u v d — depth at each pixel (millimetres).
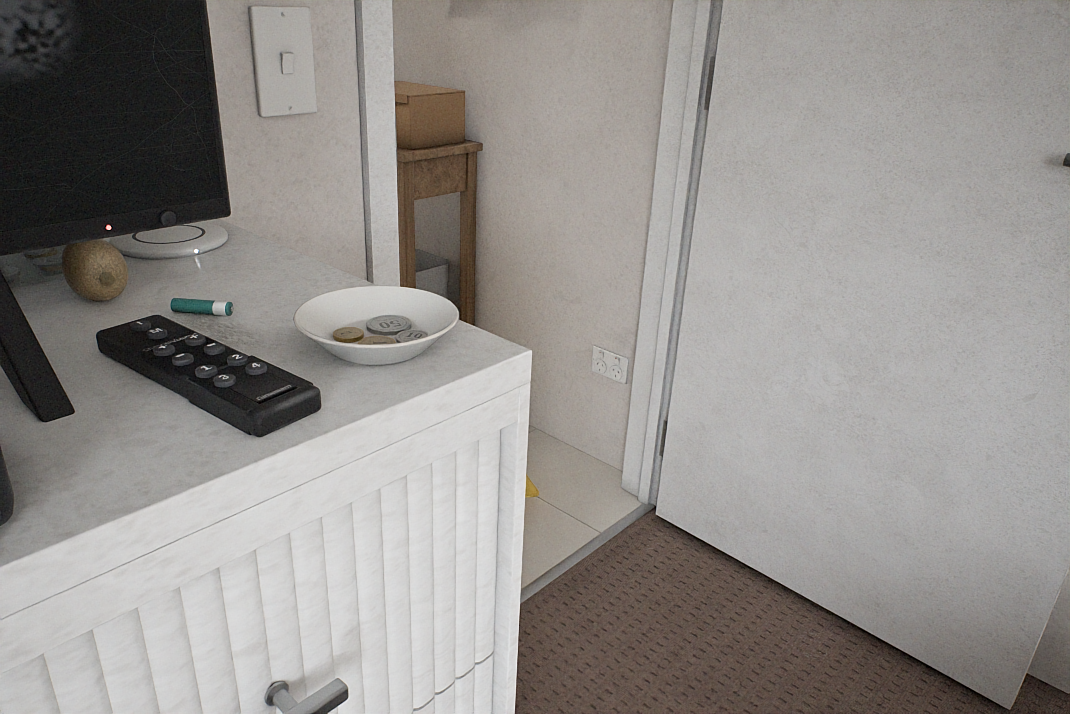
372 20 958
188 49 539
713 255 1655
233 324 568
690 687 1502
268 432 430
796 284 1540
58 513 363
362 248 1070
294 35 894
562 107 1958
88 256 569
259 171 924
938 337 1379
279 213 961
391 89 1010
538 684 1493
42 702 375
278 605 467
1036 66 1174
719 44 1518
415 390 488
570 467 2178
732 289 1645
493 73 2081
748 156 1538
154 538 377
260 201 937
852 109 1376
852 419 1535
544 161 2047
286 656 485
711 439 1790
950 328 1361
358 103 995
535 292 2205
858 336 1481
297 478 431
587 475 2146
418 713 611
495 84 2087
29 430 426
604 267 2012
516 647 663
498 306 2325
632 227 1917
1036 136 1197
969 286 1321
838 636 1641
